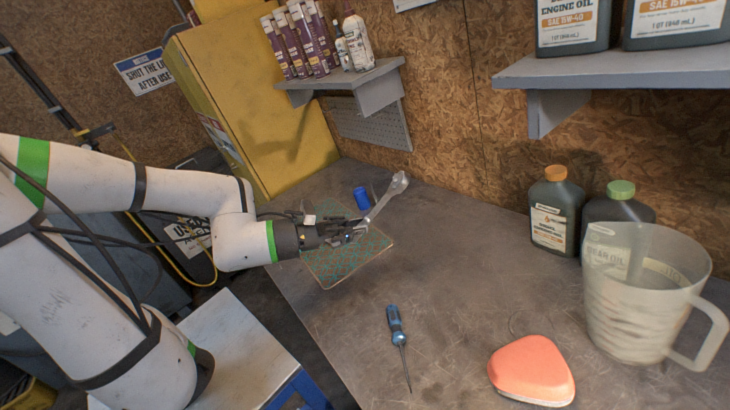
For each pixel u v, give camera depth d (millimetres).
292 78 1271
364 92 935
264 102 1439
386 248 961
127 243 476
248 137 1446
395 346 693
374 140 1302
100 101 2360
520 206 896
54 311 402
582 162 684
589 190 705
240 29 1303
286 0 1297
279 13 1056
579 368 547
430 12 781
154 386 488
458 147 965
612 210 576
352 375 671
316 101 1572
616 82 382
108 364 444
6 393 2096
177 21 2468
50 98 1778
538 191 695
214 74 1299
